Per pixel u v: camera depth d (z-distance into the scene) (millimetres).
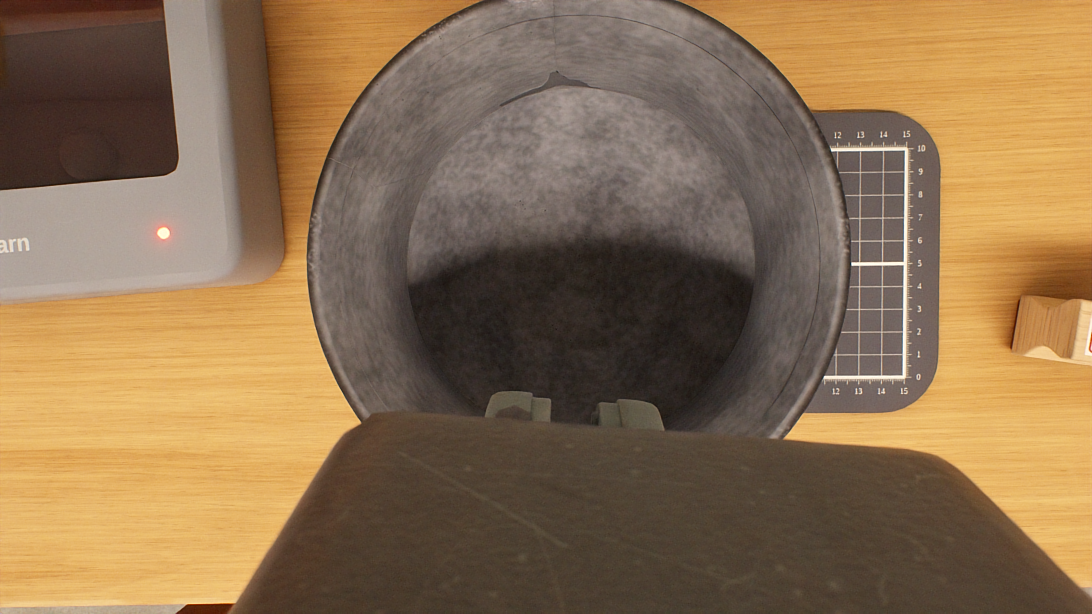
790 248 228
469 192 319
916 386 339
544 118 310
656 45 220
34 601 358
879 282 338
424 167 258
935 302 337
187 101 297
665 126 304
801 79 338
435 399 245
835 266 209
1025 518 342
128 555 356
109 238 300
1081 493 341
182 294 350
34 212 300
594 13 214
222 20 300
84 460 355
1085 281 338
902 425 342
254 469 352
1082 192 336
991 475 342
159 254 299
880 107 338
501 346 327
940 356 341
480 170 317
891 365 339
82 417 354
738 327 305
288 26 345
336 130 346
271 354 350
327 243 217
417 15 343
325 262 216
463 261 324
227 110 299
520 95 267
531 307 332
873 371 339
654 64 229
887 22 336
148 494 354
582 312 332
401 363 240
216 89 297
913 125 335
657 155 314
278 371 350
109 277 300
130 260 300
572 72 247
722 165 301
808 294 218
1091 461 340
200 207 298
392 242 253
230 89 301
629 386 321
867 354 339
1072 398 339
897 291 337
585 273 331
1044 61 335
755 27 338
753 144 229
